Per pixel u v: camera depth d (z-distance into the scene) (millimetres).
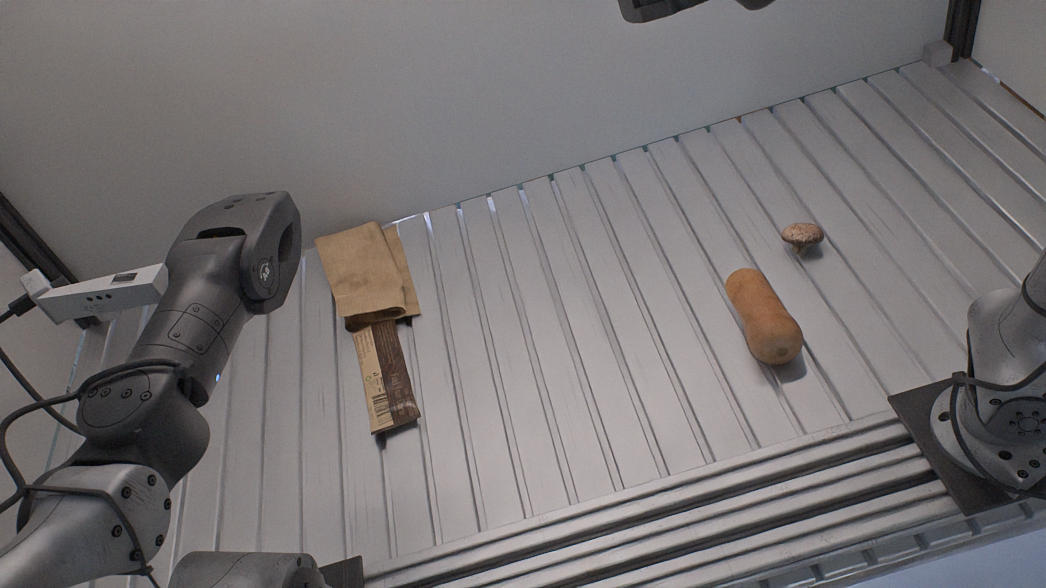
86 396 565
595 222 1119
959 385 724
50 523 488
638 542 762
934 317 905
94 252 1153
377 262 1138
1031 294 610
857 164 1101
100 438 540
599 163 1207
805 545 720
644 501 784
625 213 1118
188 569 677
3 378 1004
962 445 714
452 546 796
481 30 1041
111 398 554
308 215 1181
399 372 988
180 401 575
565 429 897
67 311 662
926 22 1163
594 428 890
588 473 853
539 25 1052
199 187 1115
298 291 1159
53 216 1102
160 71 996
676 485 790
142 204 1116
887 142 1102
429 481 905
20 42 941
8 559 460
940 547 736
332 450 949
